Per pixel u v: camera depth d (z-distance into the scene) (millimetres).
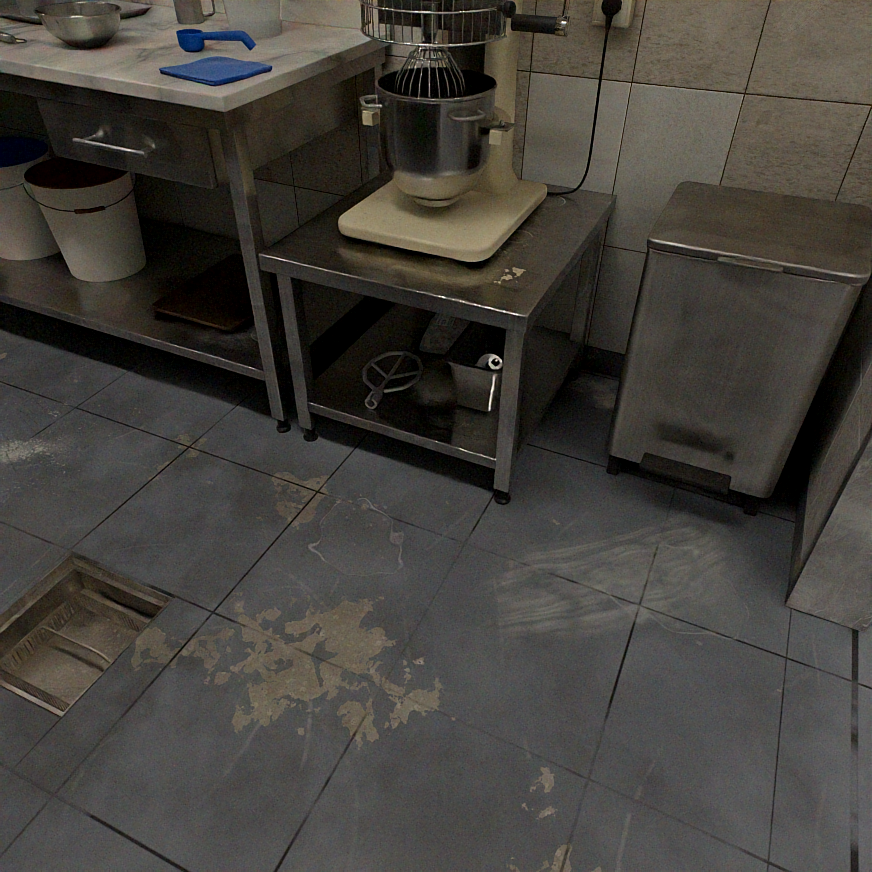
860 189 1658
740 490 1712
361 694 1382
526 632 1492
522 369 1534
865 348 1544
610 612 1532
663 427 1701
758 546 1681
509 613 1528
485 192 1767
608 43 1703
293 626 1501
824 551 1426
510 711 1356
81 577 1697
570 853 1170
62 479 1848
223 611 1530
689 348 1556
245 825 1201
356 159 2168
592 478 1858
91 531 1709
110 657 1576
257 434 1991
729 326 1490
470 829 1196
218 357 1928
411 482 1843
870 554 1386
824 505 1464
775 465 1634
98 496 1800
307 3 1927
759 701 1378
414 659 1441
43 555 1651
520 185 1808
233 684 1398
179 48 1711
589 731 1327
